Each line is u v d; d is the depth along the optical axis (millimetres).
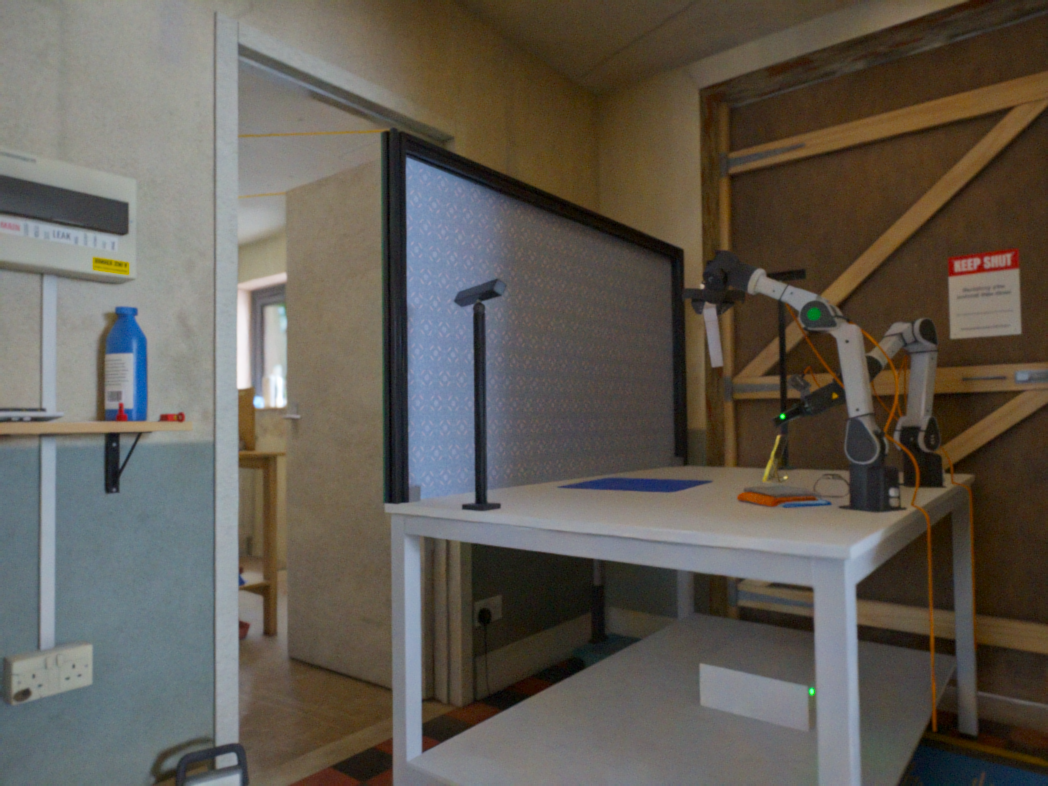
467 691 2470
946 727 2241
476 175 1841
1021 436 2428
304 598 2925
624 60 2957
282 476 5130
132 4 1674
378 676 2647
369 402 2702
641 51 2887
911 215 2620
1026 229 2428
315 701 2518
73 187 1489
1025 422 2422
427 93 2423
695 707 1847
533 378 2075
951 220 2569
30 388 1491
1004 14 2441
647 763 1549
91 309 1587
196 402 1767
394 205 1615
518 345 2023
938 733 2200
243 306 5731
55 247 1460
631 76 3096
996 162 2486
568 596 2983
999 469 2467
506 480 1964
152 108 1703
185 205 1759
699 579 2928
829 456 2822
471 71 2602
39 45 1522
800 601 2845
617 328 2465
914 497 1368
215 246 1806
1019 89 2415
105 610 1591
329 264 2861
